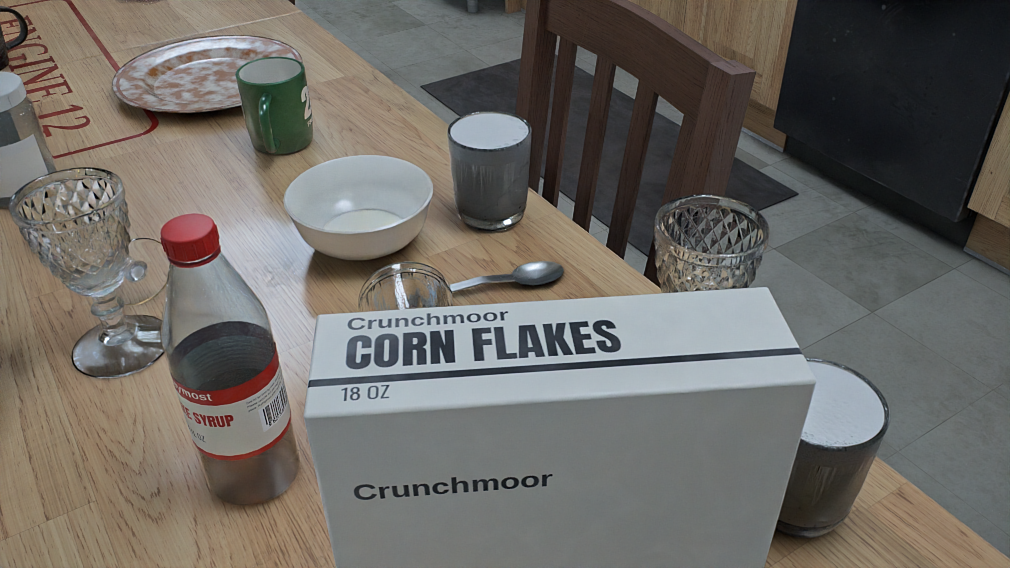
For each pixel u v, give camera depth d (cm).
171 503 66.5
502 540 37.9
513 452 34.5
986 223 214.1
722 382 33.5
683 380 33.6
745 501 37.7
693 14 265.2
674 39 96.8
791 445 35.7
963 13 193.1
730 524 38.6
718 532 38.9
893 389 182.8
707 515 38.1
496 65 312.9
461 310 37.1
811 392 33.9
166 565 62.2
